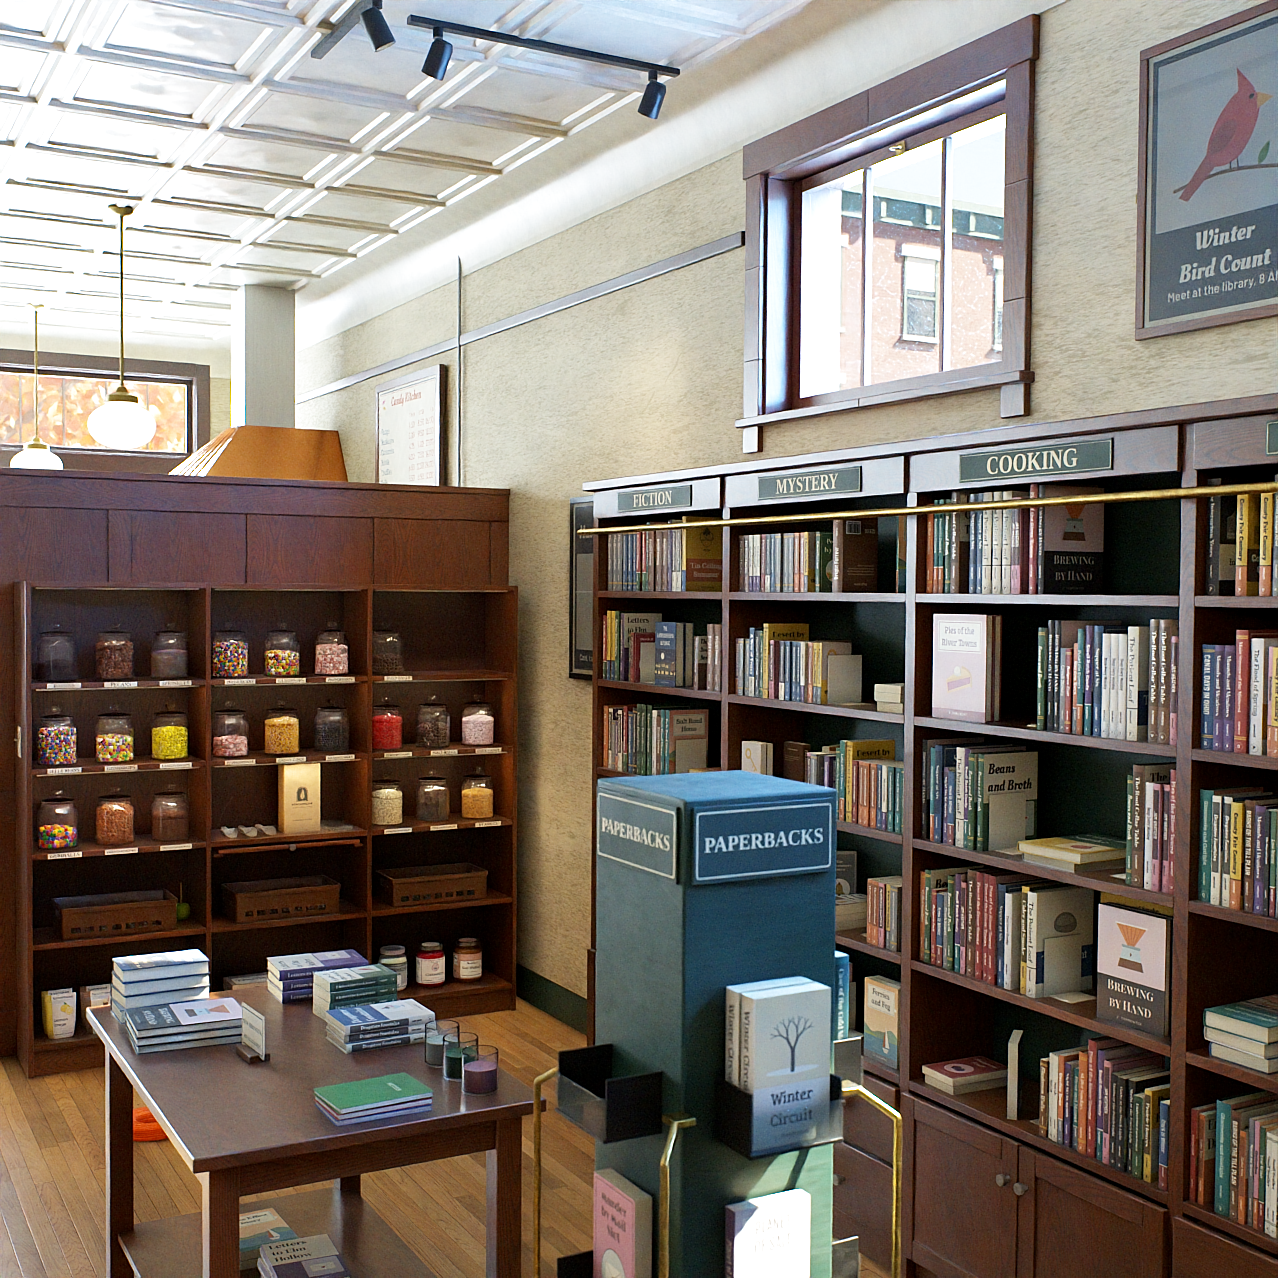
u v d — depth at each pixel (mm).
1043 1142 3568
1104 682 3412
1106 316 3773
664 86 5006
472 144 5961
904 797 4001
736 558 4748
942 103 4297
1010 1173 3635
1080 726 3473
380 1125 3091
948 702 3890
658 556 5181
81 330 10315
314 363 9438
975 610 4055
